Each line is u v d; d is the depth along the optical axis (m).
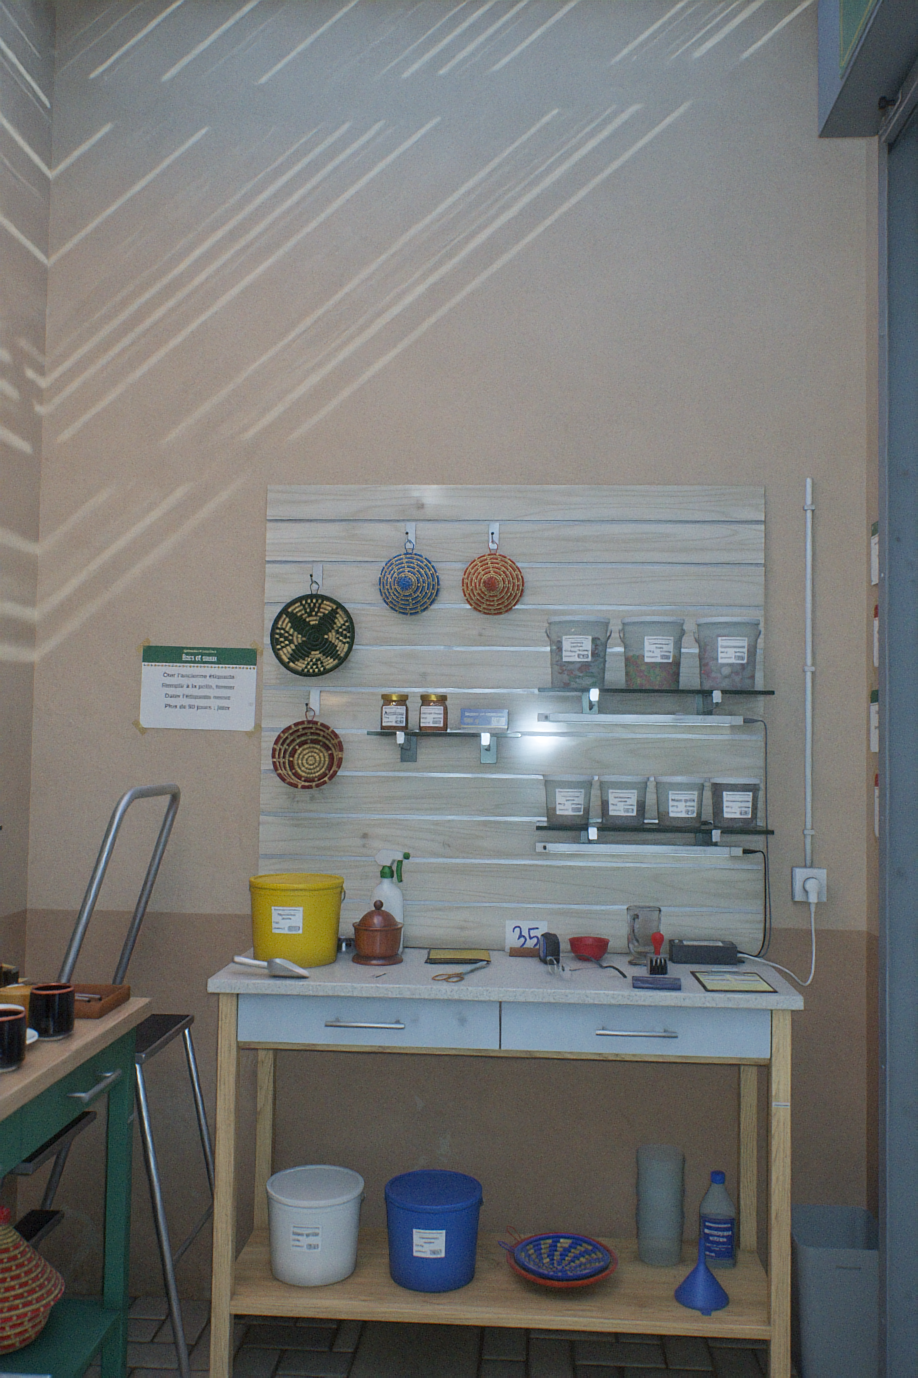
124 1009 2.296
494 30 2.971
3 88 2.758
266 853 2.889
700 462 2.886
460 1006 2.437
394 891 2.773
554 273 2.933
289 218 2.983
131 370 2.990
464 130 2.964
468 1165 2.840
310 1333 2.705
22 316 2.875
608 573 2.868
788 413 2.878
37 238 2.953
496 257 2.944
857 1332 2.465
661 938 2.567
